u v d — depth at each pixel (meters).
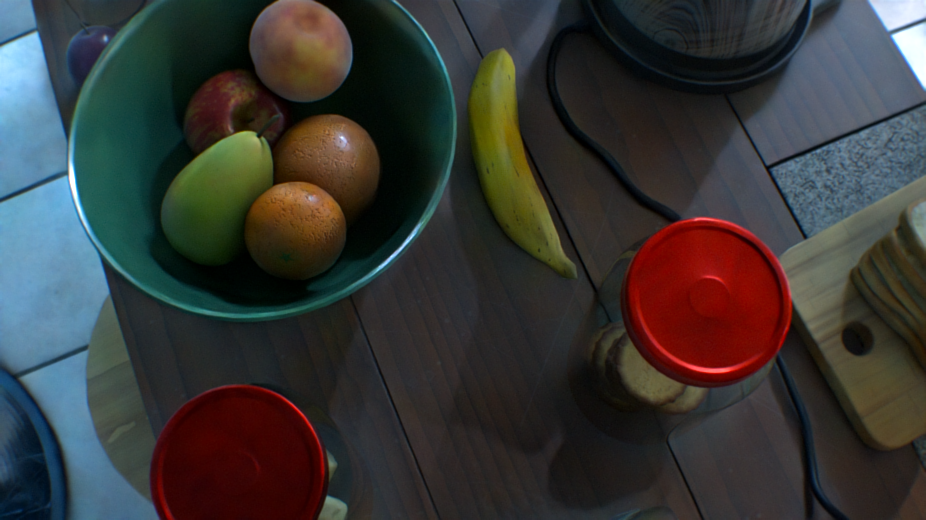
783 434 0.584
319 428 0.586
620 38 0.649
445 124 0.548
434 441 0.584
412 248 0.623
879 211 0.612
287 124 0.589
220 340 0.604
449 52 0.669
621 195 0.635
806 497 0.571
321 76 0.556
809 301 0.592
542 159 0.643
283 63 0.549
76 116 0.544
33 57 1.722
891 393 0.573
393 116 0.616
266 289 0.591
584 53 0.669
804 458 0.579
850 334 0.604
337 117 0.577
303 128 0.567
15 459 1.467
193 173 0.542
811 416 0.587
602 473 0.577
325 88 0.565
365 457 0.581
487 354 0.601
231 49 0.617
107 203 0.553
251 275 0.601
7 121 1.680
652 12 0.602
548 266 0.619
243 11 0.598
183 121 0.623
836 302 0.592
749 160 0.643
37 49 1.728
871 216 0.610
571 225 0.628
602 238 0.625
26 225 1.614
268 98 0.579
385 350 0.602
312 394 0.593
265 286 0.593
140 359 0.600
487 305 0.611
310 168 0.555
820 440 0.582
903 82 0.663
